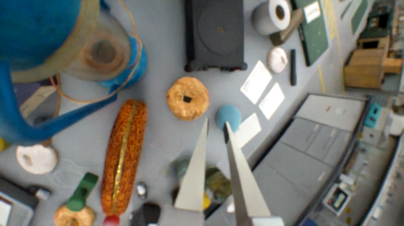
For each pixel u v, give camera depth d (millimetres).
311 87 2010
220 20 208
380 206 834
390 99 3989
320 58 467
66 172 197
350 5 2233
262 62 335
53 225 196
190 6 192
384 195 936
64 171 195
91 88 192
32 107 144
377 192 994
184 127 285
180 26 230
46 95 154
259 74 339
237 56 241
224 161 363
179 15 224
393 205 824
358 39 2685
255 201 65
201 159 88
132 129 154
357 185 1130
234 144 114
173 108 240
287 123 1915
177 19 224
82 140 202
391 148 1125
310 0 344
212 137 324
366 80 2272
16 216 151
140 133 166
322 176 1106
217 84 294
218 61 227
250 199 66
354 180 1237
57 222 176
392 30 2004
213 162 346
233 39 227
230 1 207
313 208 978
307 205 1022
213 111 307
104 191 141
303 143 1480
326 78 2215
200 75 272
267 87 365
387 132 982
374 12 2810
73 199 159
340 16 2066
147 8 198
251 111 360
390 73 2116
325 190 989
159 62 231
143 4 193
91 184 199
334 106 1533
